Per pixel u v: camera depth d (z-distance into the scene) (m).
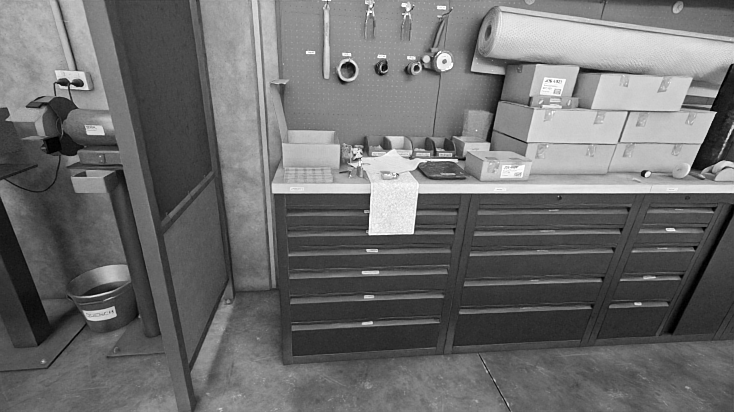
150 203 1.056
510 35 1.493
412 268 1.527
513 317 1.716
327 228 1.399
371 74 1.727
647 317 1.829
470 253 1.543
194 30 1.512
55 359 1.633
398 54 1.706
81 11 1.514
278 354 1.711
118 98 0.928
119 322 1.816
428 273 1.552
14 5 1.481
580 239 1.578
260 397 1.492
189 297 1.431
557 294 1.691
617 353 1.831
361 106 1.781
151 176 1.064
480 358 1.749
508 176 1.436
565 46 1.544
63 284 1.995
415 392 1.549
